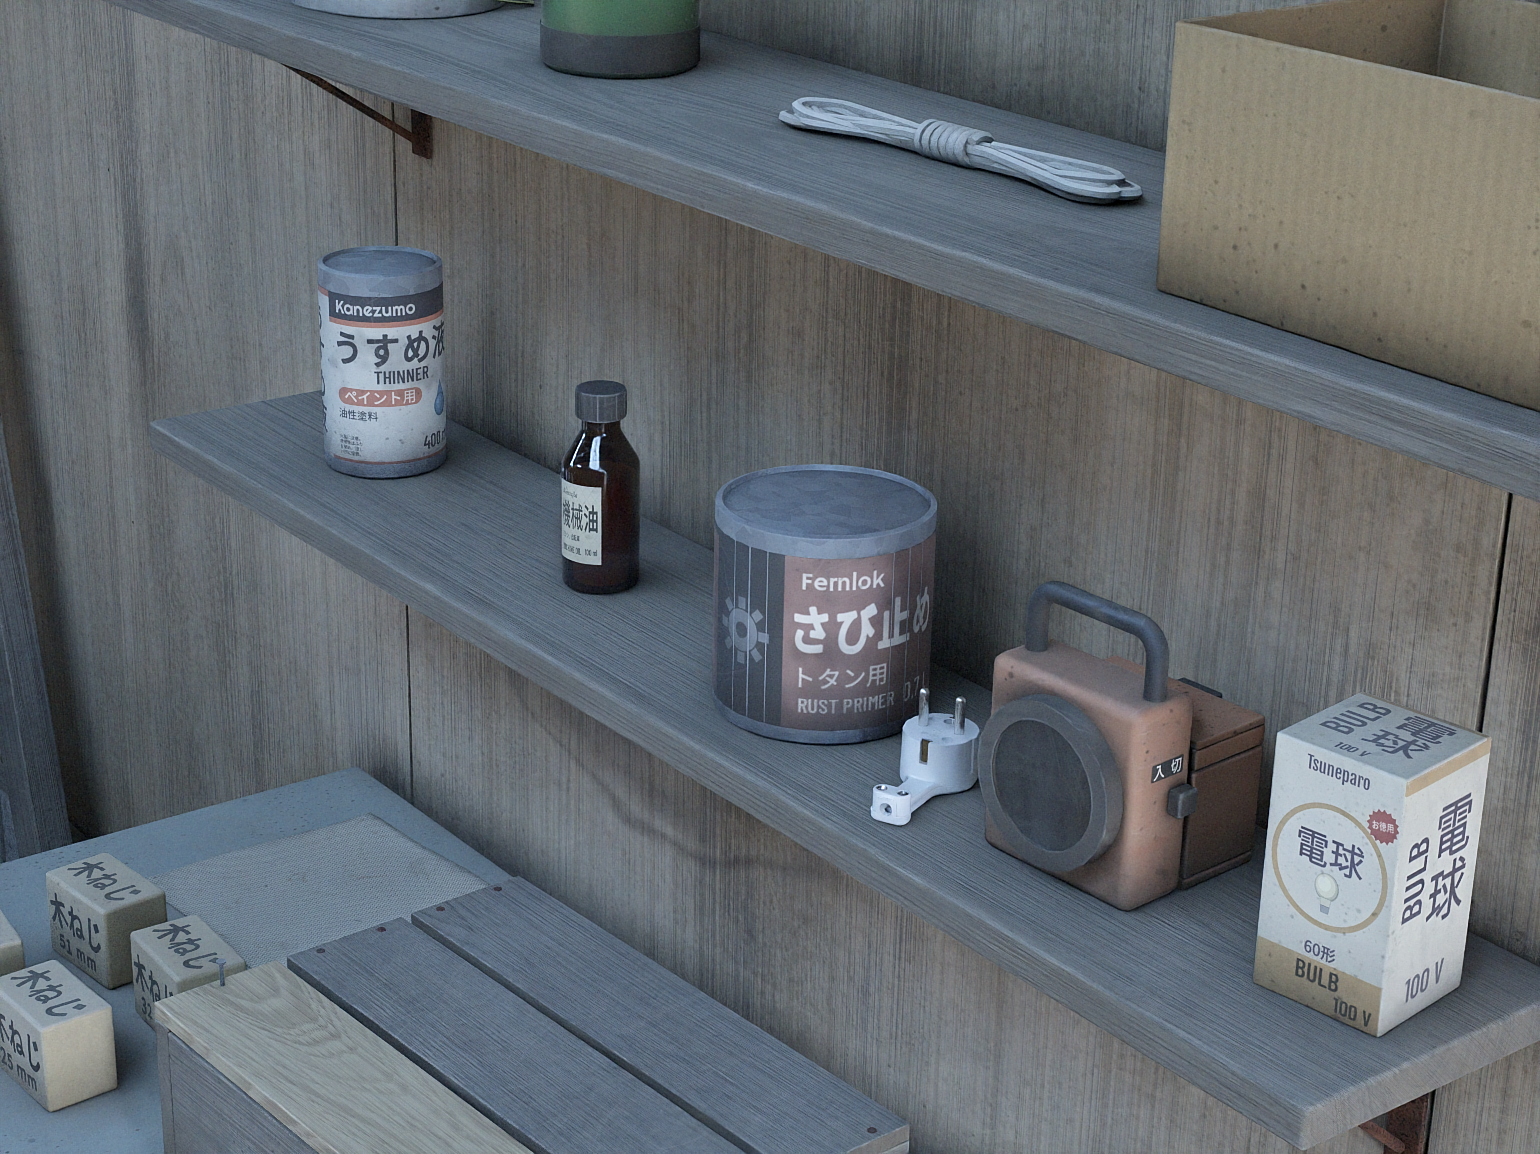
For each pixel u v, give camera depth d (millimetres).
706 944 1709
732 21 1495
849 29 1417
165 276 2148
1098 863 1206
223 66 1993
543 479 1718
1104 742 1184
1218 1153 1365
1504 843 1177
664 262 1594
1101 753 1181
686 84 1368
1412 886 1095
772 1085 1424
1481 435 887
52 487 2428
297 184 1939
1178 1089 1379
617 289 1640
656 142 1244
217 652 2215
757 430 1555
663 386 1622
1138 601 1331
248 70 1963
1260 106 967
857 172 1198
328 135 1887
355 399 1692
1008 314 1060
